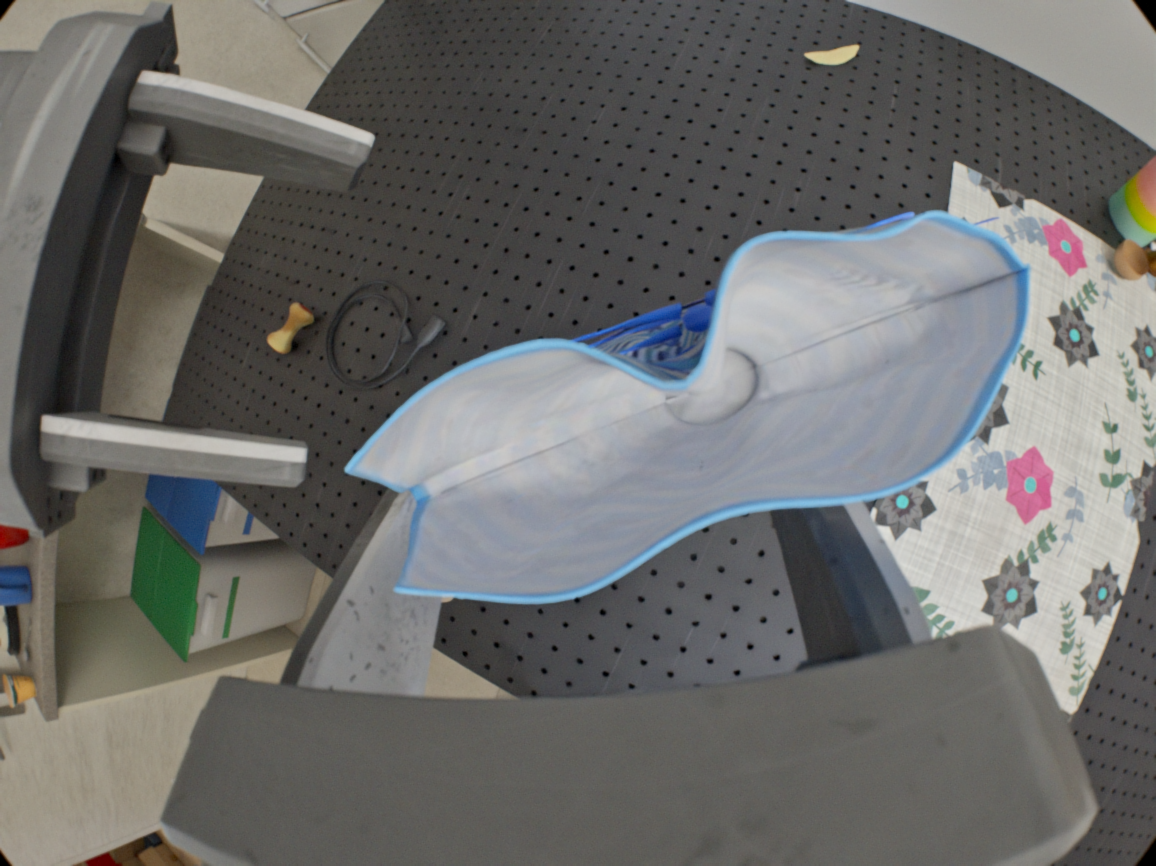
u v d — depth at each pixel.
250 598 1.164
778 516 0.092
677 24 0.464
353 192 0.552
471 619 0.440
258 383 0.554
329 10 0.868
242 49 0.884
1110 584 0.277
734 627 0.379
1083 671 0.273
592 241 0.454
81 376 0.081
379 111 0.566
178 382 0.613
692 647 0.386
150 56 0.064
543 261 0.465
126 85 0.060
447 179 0.512
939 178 0.368
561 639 0.415
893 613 0.050
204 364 0.596
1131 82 0.233
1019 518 0.318
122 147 0.070
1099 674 0.267
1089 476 0.298
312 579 1.418
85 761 0.801
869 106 0.394
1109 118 0.300
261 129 0.083
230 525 1.041
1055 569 0.300
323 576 1.417
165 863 1.455
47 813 0.627
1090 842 0.221
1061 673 0.282
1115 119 0.294
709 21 0.454
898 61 0.388
